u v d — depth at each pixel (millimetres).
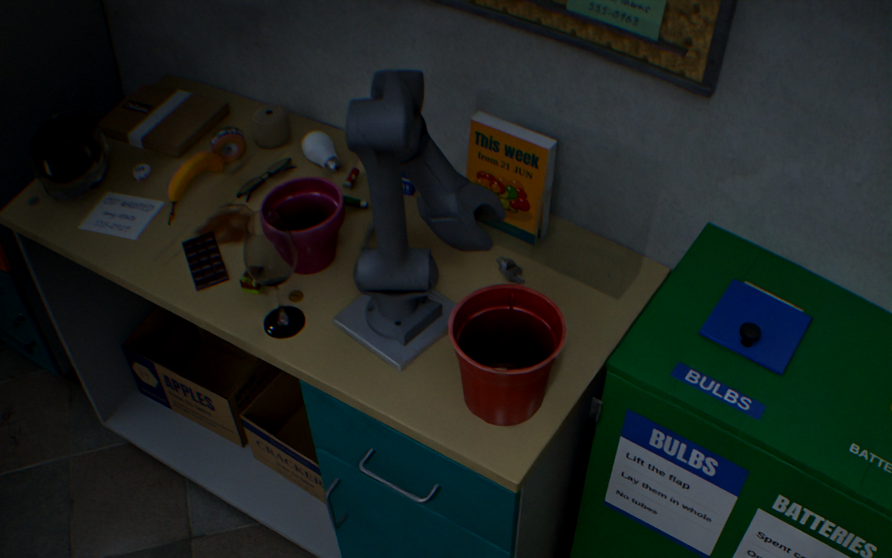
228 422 2176
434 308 1464
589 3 1215
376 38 1481
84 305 1955
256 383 2169
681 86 1272
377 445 1514
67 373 2410
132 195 1598
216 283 1505
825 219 1370
